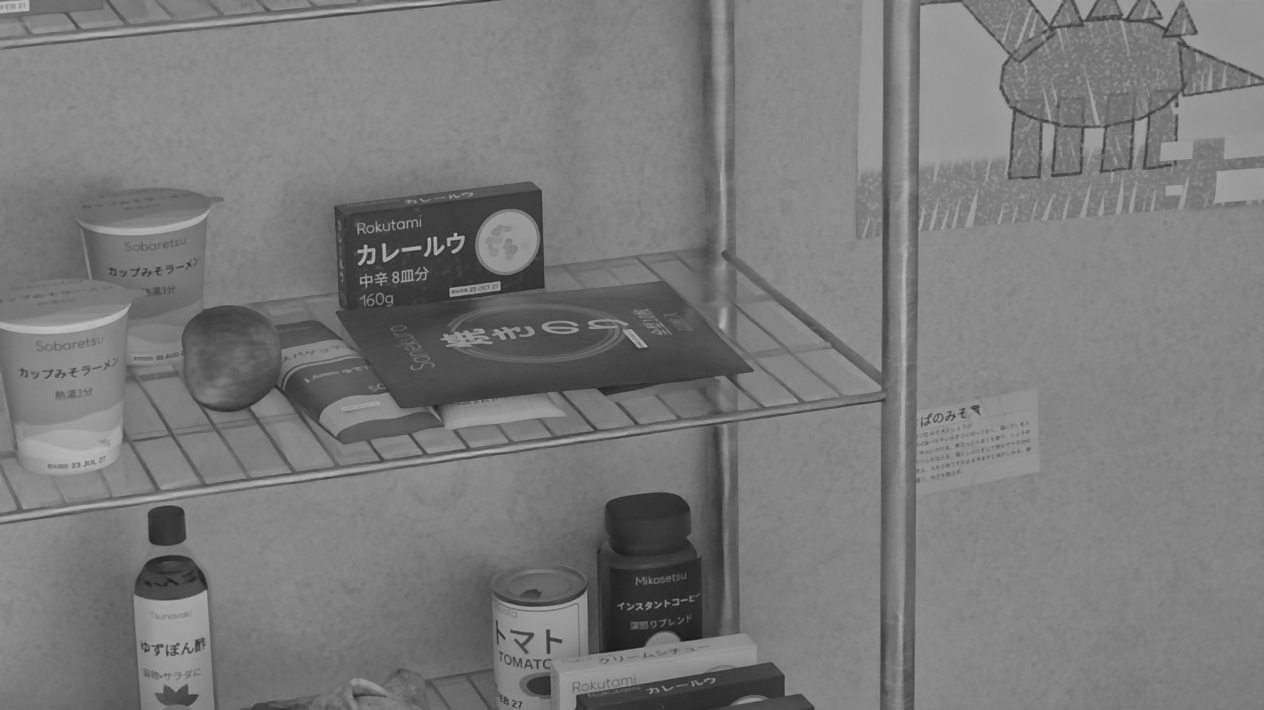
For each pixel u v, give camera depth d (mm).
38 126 2569
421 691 2654
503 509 2787
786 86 2757
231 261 2650
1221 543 3022
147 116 2594
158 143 2603
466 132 2681
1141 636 3024
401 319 2501
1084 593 2991
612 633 2711
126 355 2494
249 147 2627
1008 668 2989
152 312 2478
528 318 2492
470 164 2690
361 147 2656
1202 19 2860
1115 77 2848
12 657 2688
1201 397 2971
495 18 2660
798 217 2795
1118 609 3008
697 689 2561
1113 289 2910
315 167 2649
